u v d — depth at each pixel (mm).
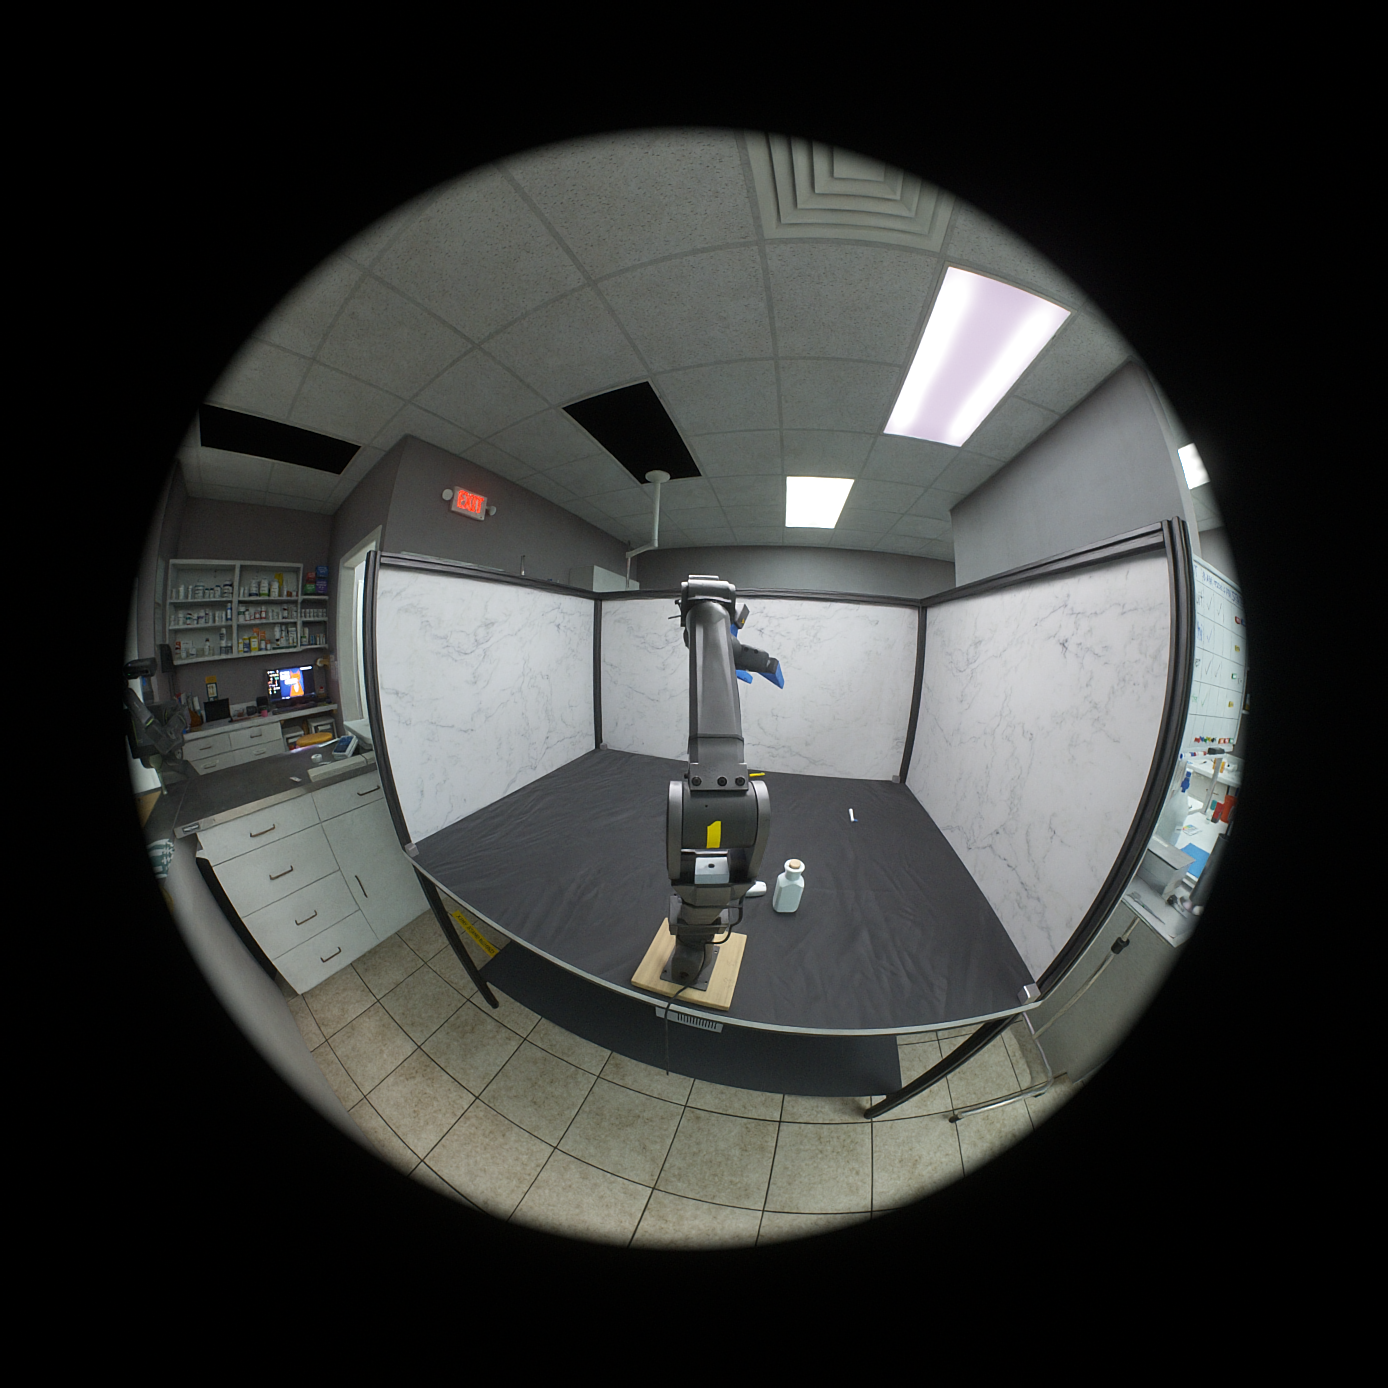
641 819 938
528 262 354
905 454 1439
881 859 686
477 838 723
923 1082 238
